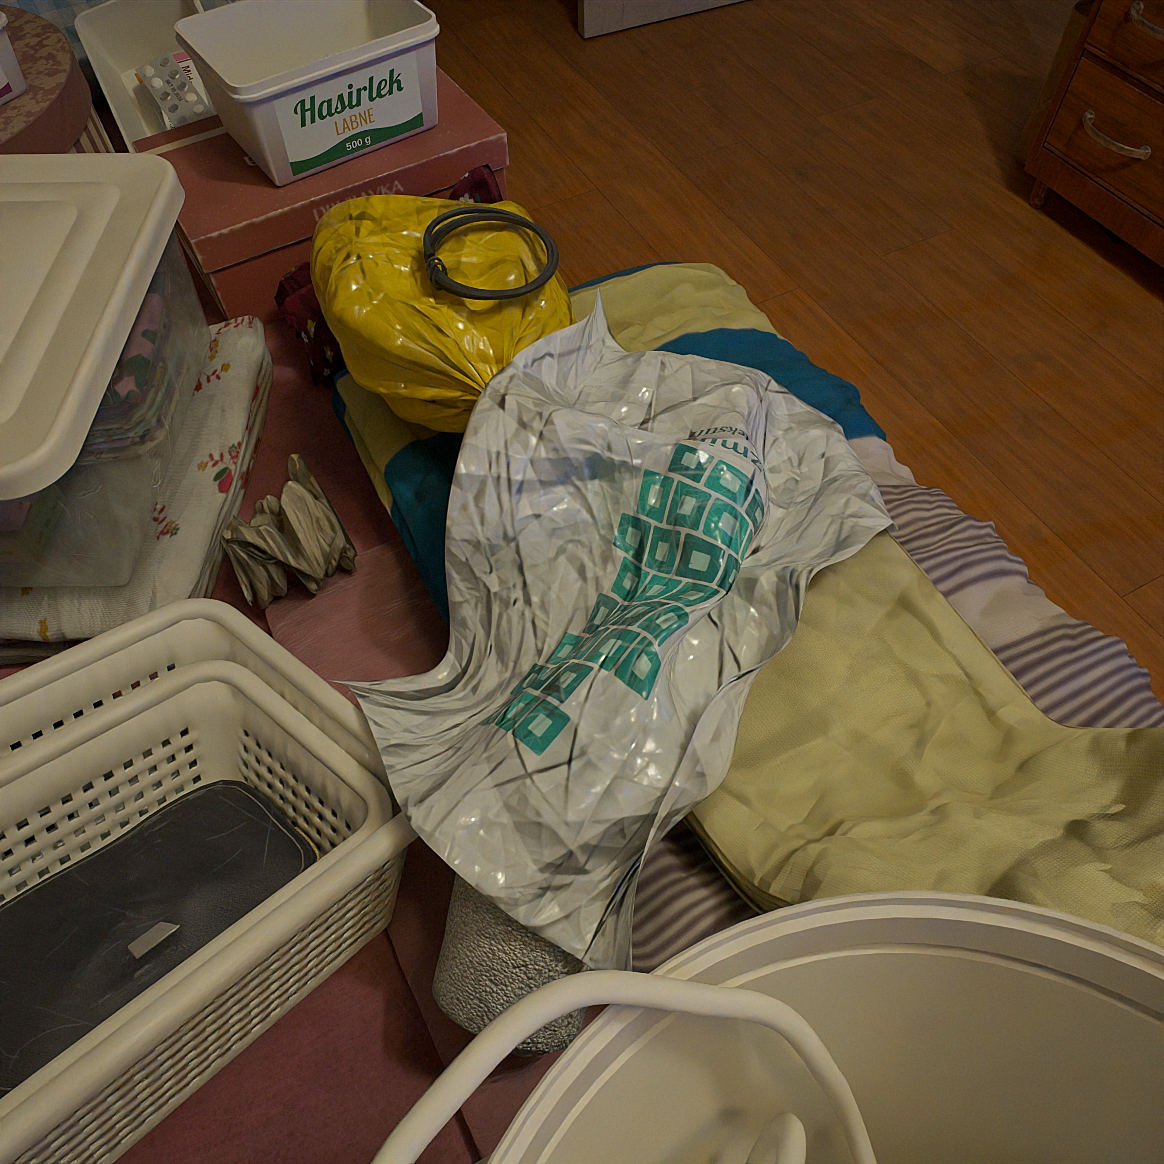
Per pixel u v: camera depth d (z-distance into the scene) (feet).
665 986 0.572
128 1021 1.161
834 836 1.369
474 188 2.658
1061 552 4.514
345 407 2.341
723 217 6.093
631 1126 0.687
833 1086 0.697
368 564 2.214
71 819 1.770
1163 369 5.219
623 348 2.323
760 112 6.809
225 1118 1.631
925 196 6.186
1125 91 5.130
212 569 2.239
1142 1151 0.690
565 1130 0.605
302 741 1.642
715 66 7.195
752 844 1.425
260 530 1.996
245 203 2.574
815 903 0.624
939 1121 0.819
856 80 7.041
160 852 1.597
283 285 2.615
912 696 1.566
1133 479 4.768
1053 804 1.327
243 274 2.647
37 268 1.870
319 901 1.335
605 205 6.190
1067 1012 0.658
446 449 2.154
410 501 2.079
